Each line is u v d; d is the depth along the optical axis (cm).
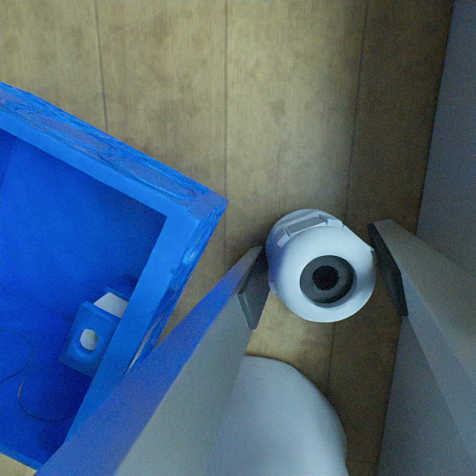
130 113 9.2
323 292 6.3
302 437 7.7
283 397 8.9
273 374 9.7
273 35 8.4
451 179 7.5
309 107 8.7
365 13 8.0
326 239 5.9
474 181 6.7
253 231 9.8
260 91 8.7
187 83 8.9
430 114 8.5
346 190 9.2
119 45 8.8
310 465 6.8
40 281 10.7
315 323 10.3
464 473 6.7
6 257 10.5
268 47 8.4
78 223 10.0
